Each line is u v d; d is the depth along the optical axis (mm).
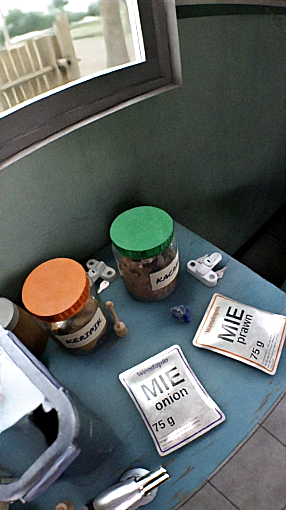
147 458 350
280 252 1427
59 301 376
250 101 749
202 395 386
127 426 386
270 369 398
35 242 526
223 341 434
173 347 452
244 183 1013
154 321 501
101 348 481
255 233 1429
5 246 482
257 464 812
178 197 770
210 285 527
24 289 399
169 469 335
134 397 402
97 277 565
